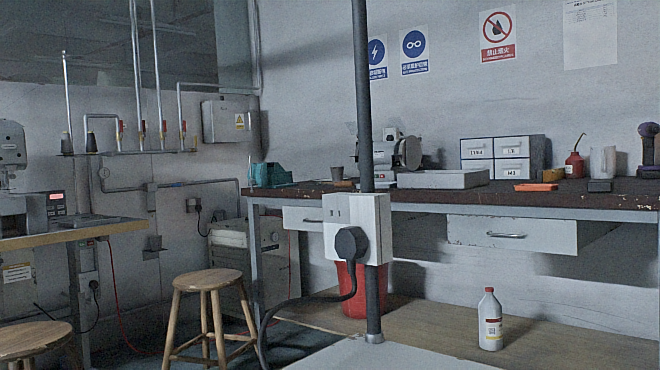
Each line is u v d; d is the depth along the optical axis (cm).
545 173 202.0
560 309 236.0
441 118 267.7
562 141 229.1
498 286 255.0
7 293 207.2
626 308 217.9
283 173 252.1
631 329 217.3
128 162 289.2
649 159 194.9
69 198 265.7
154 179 301.2
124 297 288.1
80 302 237.4
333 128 317.3
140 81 300.1
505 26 241.5
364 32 66.7
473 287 264.0
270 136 355.8
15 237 189.4
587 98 220.9
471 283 264.5
